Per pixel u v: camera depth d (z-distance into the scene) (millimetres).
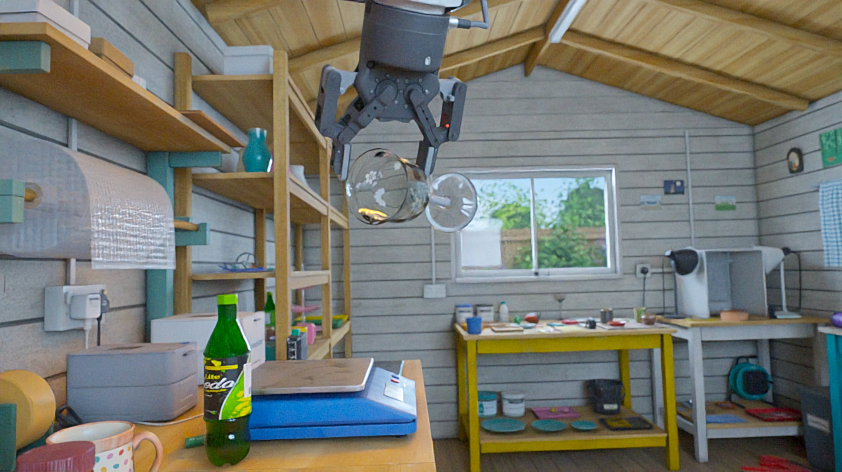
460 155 3696
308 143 2585
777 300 3554
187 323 1235
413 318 3617
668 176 3729
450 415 3584
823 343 3101
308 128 2162
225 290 2084
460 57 3155
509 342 2964
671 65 3189
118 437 558
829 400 2762
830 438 2786
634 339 2985
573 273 3707
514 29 3082
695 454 3082
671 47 3052
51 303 1046
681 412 3353
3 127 950
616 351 3643
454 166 3690
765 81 3130
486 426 3107
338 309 3607
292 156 2866
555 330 3040
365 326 3605
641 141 3739
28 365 998
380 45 445
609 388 3318
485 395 3362
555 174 3744
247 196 2098
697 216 3717
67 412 930
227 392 707
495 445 2927
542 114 3740
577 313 3651
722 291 3577
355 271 3626
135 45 1429
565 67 3682
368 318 3609
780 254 3344
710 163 3743
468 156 3697
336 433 795
